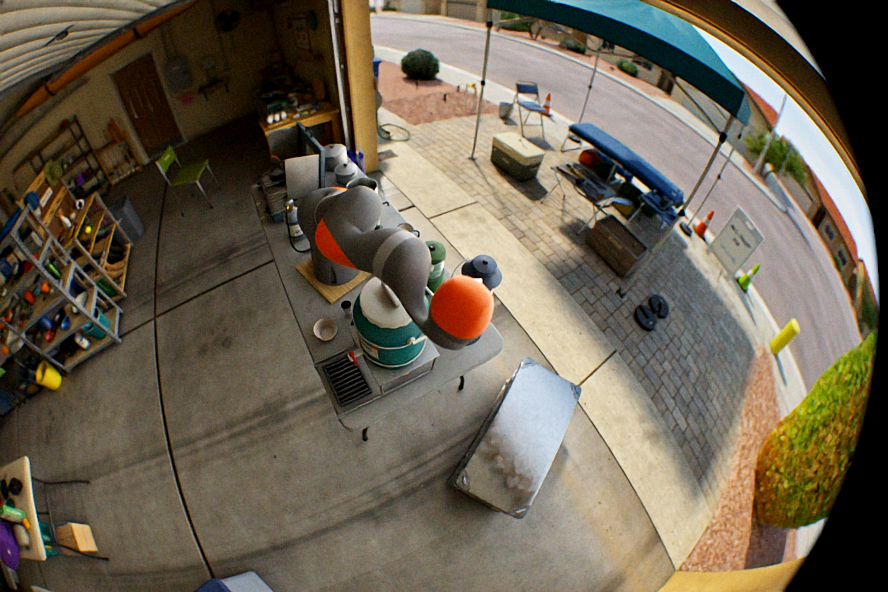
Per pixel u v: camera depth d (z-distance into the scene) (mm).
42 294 1442
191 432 1702
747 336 1819
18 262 1128
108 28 723
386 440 1707
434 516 1436
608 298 2216
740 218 1916
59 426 1558
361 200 761
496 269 923
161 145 4225
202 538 1291
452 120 4104
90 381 1859
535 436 1351
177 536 1267
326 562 1281
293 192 1603
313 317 1337
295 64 3534
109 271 2433
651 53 964
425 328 641
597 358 1919
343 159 1957
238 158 3716
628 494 1329
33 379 1613
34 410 1582
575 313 2146
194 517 1368
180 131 4185
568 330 2066
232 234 2773
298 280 1458
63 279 1510
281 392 1886
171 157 2644
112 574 923
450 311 564
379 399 1124
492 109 4466
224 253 2628
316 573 1236
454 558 1279
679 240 2661
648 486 1321
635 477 1385
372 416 1087
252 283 2407
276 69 3885
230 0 2773
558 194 3023
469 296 547
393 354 915
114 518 1228
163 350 2059
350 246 730
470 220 2747
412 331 857
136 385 1875
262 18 3332
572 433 1639
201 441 1672
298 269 1484
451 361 1201
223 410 1805
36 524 527
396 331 845
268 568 1231
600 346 1971
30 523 495
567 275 2361
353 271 1416
